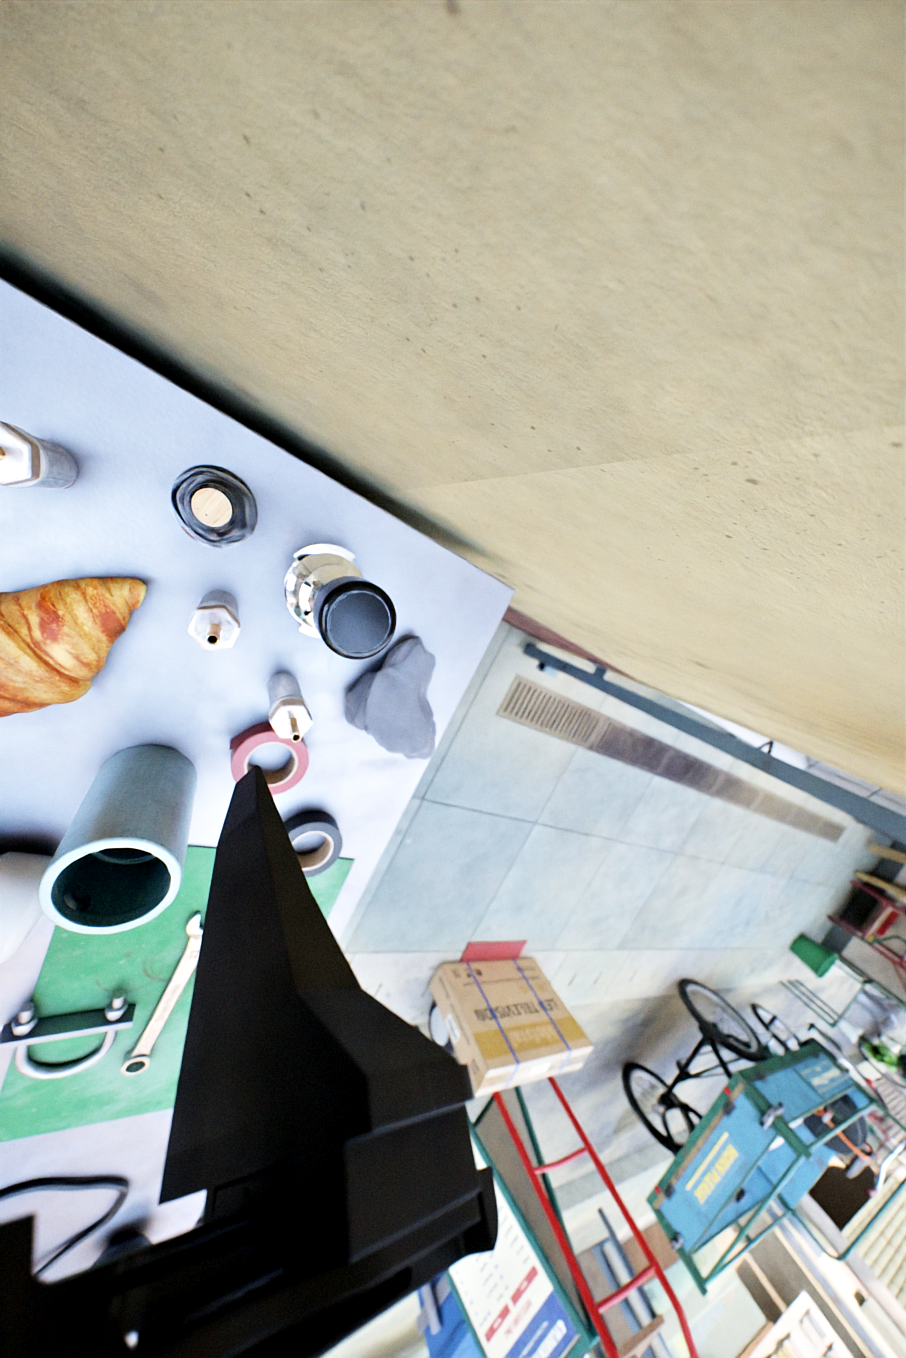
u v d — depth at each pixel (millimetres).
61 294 249
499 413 139
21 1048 320
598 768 1761
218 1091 81
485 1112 1901
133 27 74
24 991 319
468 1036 1525
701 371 86
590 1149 1470
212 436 253
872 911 3882
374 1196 60
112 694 277
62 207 148
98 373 225
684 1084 3788
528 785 1620
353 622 219
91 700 273
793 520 118
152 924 341
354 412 203
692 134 53
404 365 139
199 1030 90
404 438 204
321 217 95
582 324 89
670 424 105
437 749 1383
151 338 247
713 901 2698
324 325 139
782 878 3062
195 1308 55
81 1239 418
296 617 305
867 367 69
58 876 219
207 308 170
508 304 93
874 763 470
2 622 218
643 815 2023
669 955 2700
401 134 70
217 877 105
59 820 289
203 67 75
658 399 99
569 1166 3269
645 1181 3823
